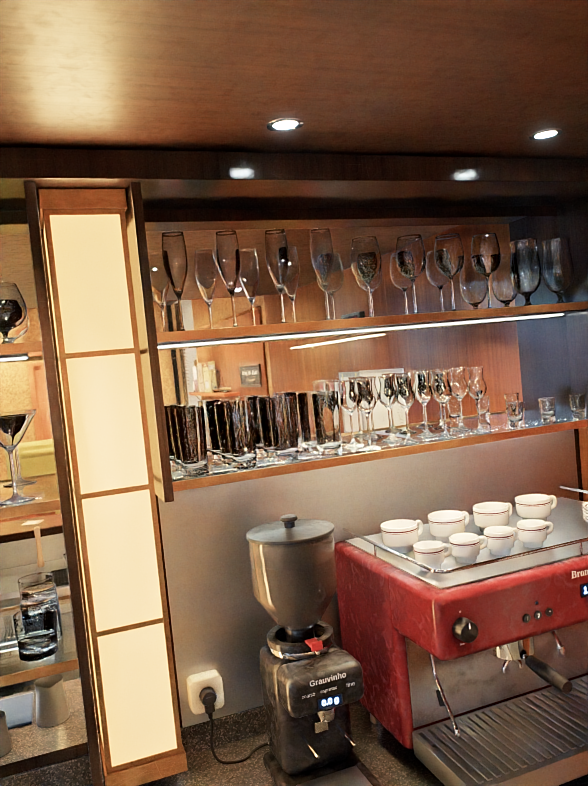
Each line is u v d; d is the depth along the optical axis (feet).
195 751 5.377
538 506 5.500
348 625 5.502
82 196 4.453
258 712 5.559
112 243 4.548
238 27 2.956
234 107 3.854
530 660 4.501
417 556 4.635
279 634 5.003
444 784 4.372
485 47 3.390
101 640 4.560
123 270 4.576
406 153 5.061
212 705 5.218
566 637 5.232
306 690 4.390
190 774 5.105
